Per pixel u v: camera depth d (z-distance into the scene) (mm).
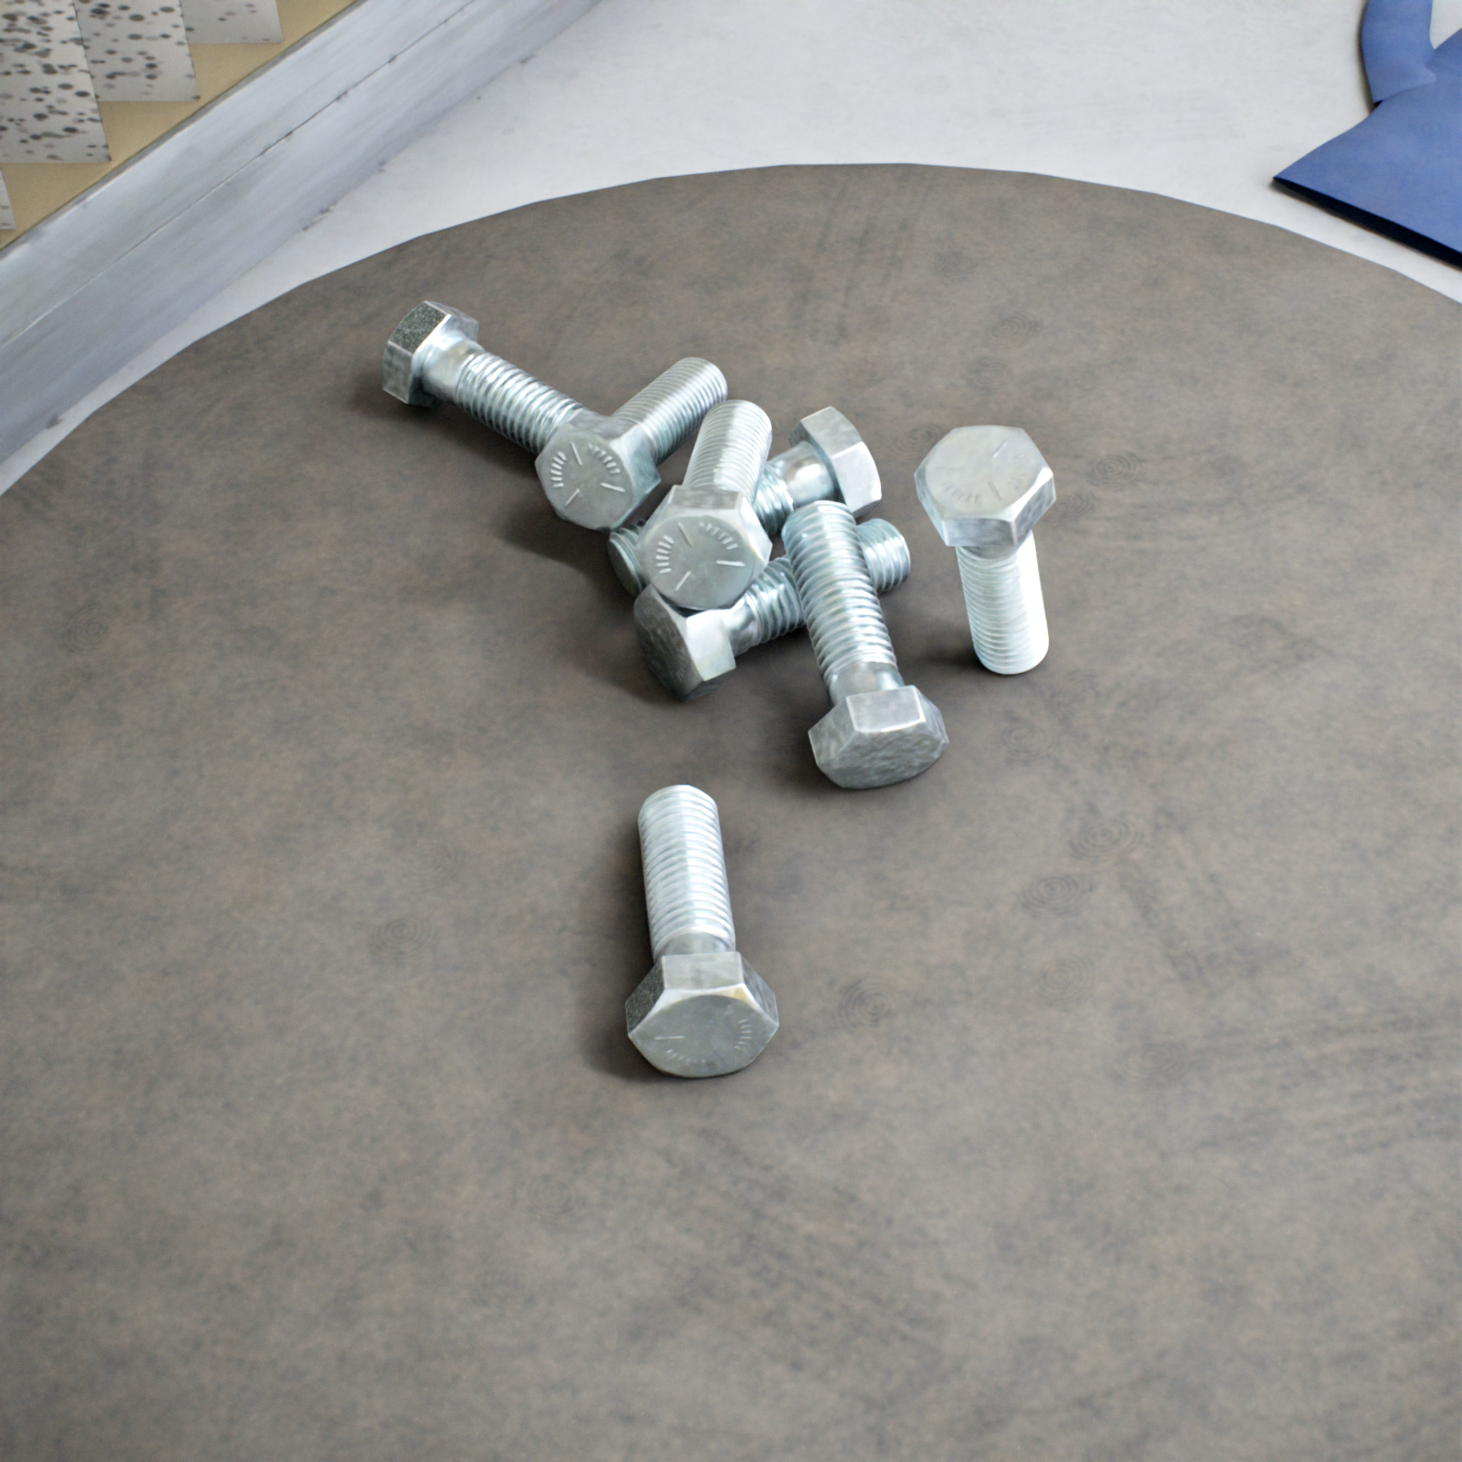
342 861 486
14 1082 447
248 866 486
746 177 662
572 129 807
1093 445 575
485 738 510
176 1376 402
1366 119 791
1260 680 517
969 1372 400
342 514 564
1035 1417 393
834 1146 434
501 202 776
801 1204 425
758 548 493
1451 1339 401
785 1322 408
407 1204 427
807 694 518
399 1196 428
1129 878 478
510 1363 403
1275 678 517
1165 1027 451
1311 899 472
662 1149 434
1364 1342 401
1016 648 513
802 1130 436
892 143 796
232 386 601
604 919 474
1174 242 635
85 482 575
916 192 655
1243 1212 421
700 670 503
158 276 717
